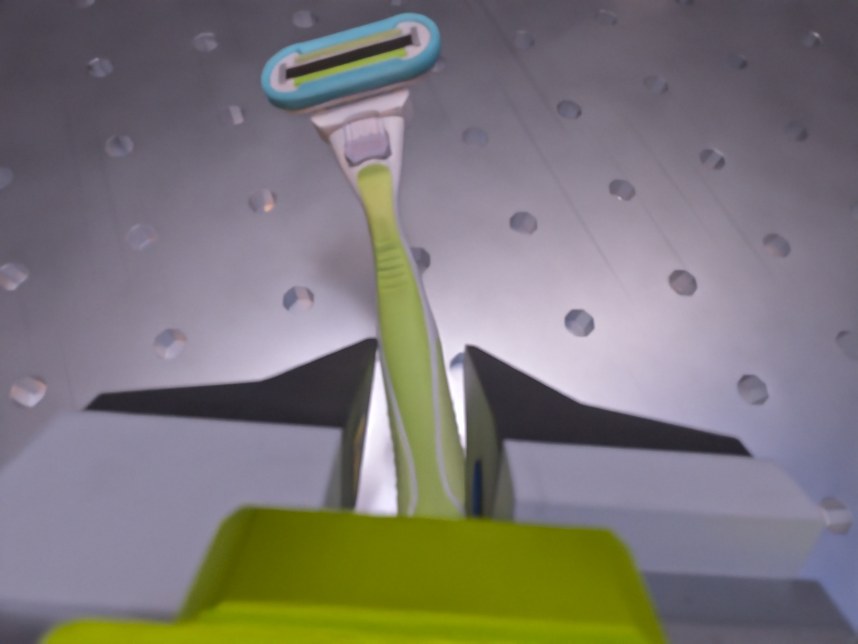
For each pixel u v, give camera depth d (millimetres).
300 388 90
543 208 246
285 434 71
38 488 59
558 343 220
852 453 209
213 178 243
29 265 221
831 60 296
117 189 238
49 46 269
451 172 251
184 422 72
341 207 240
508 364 117
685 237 244
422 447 118
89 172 240
